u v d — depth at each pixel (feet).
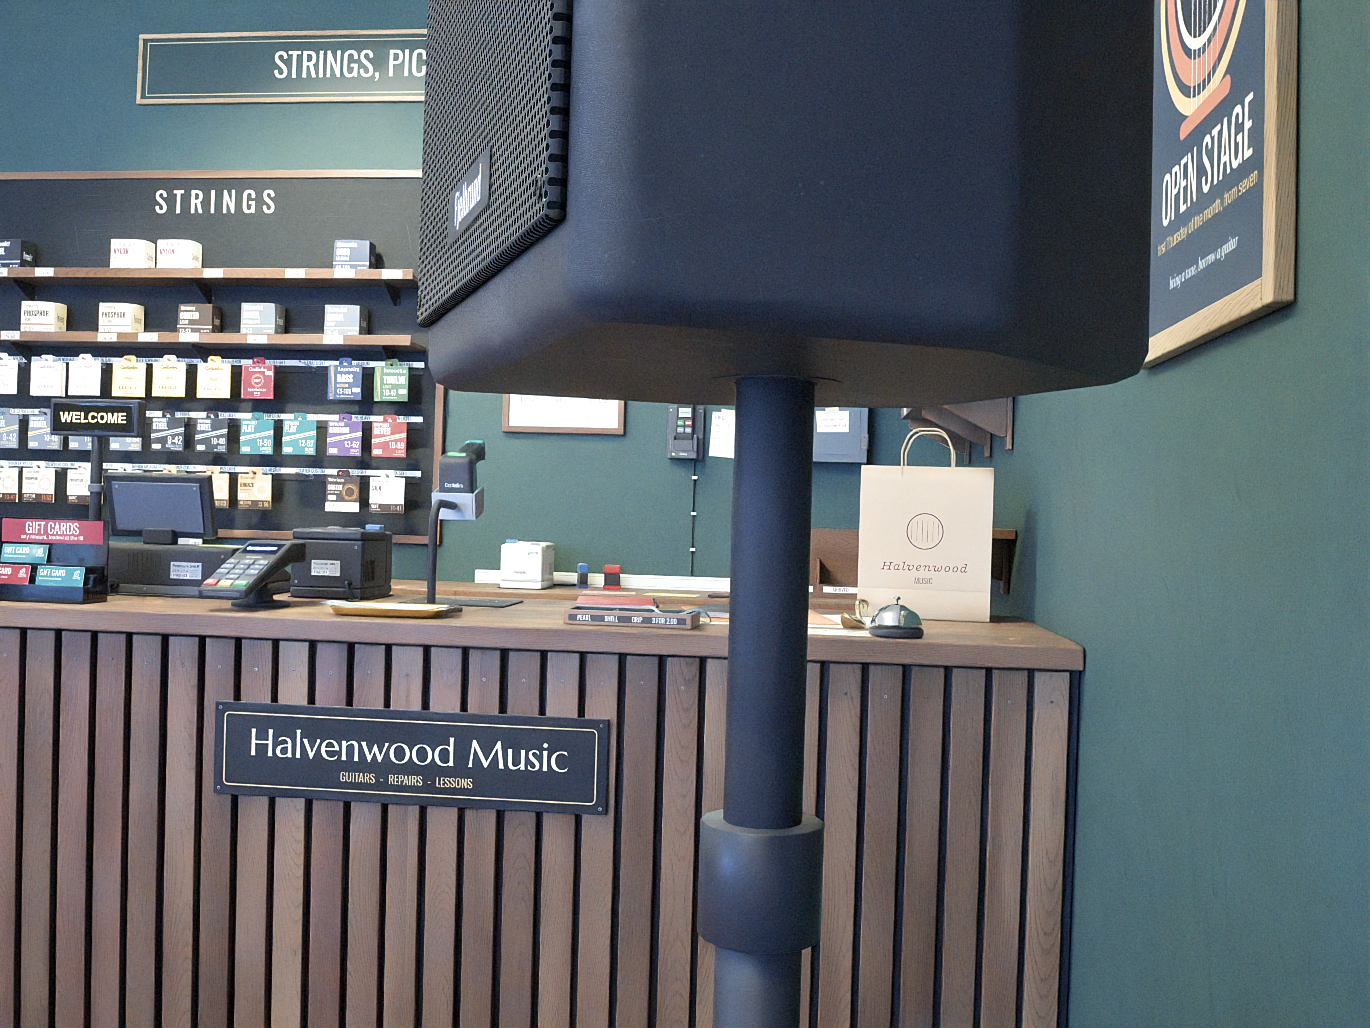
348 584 8.168
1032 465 8.231
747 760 1.835
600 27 1.304
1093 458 6.468
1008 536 8.737
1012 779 6.571
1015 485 8.884
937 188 1.410
